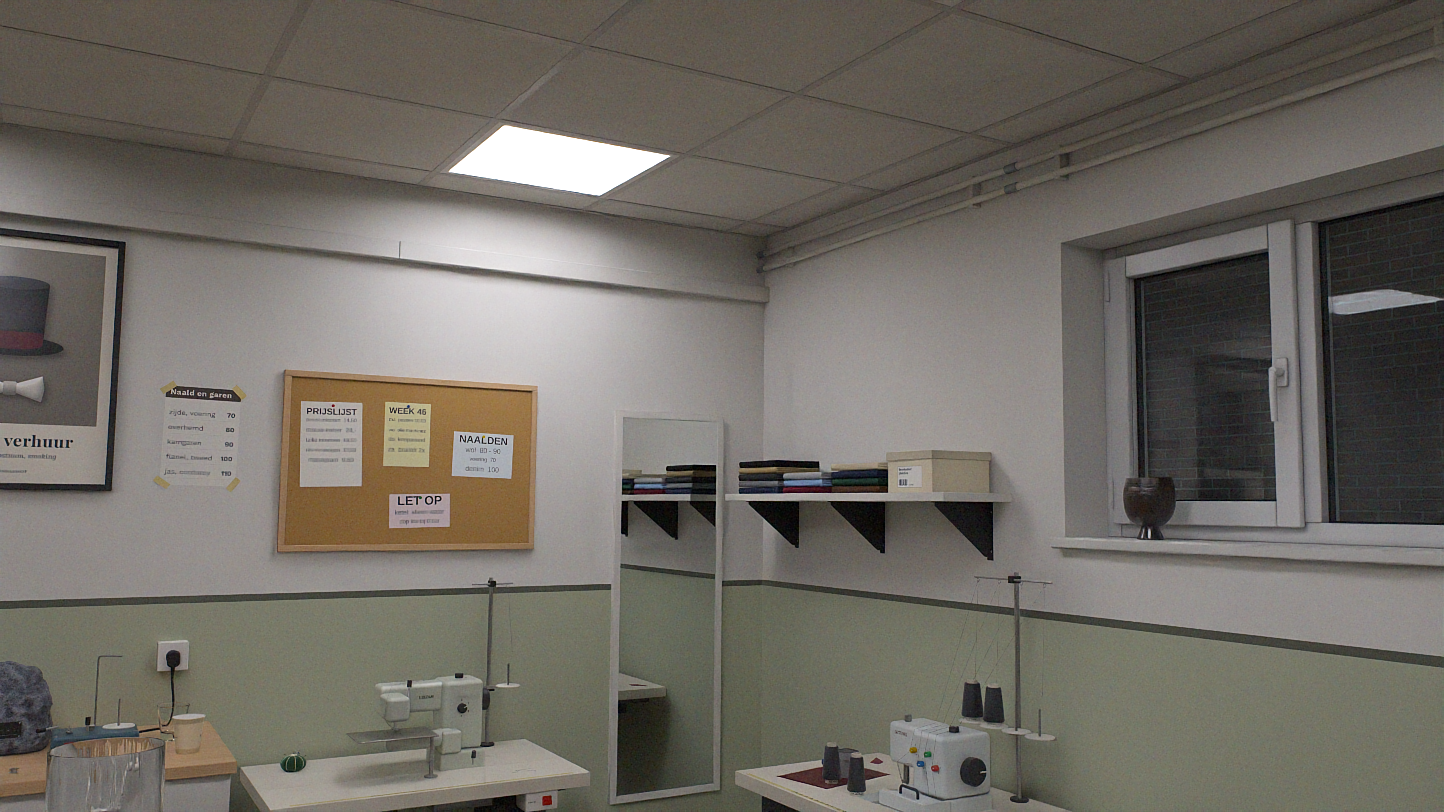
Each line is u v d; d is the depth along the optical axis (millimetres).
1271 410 2716
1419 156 2389
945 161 3519
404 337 3797
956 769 2976
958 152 3428
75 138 3348
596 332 4154
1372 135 2444
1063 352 3172
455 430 3850
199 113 3150
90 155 3364
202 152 3500
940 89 2914
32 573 3217
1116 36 2578
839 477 3660
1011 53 2679
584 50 2688
